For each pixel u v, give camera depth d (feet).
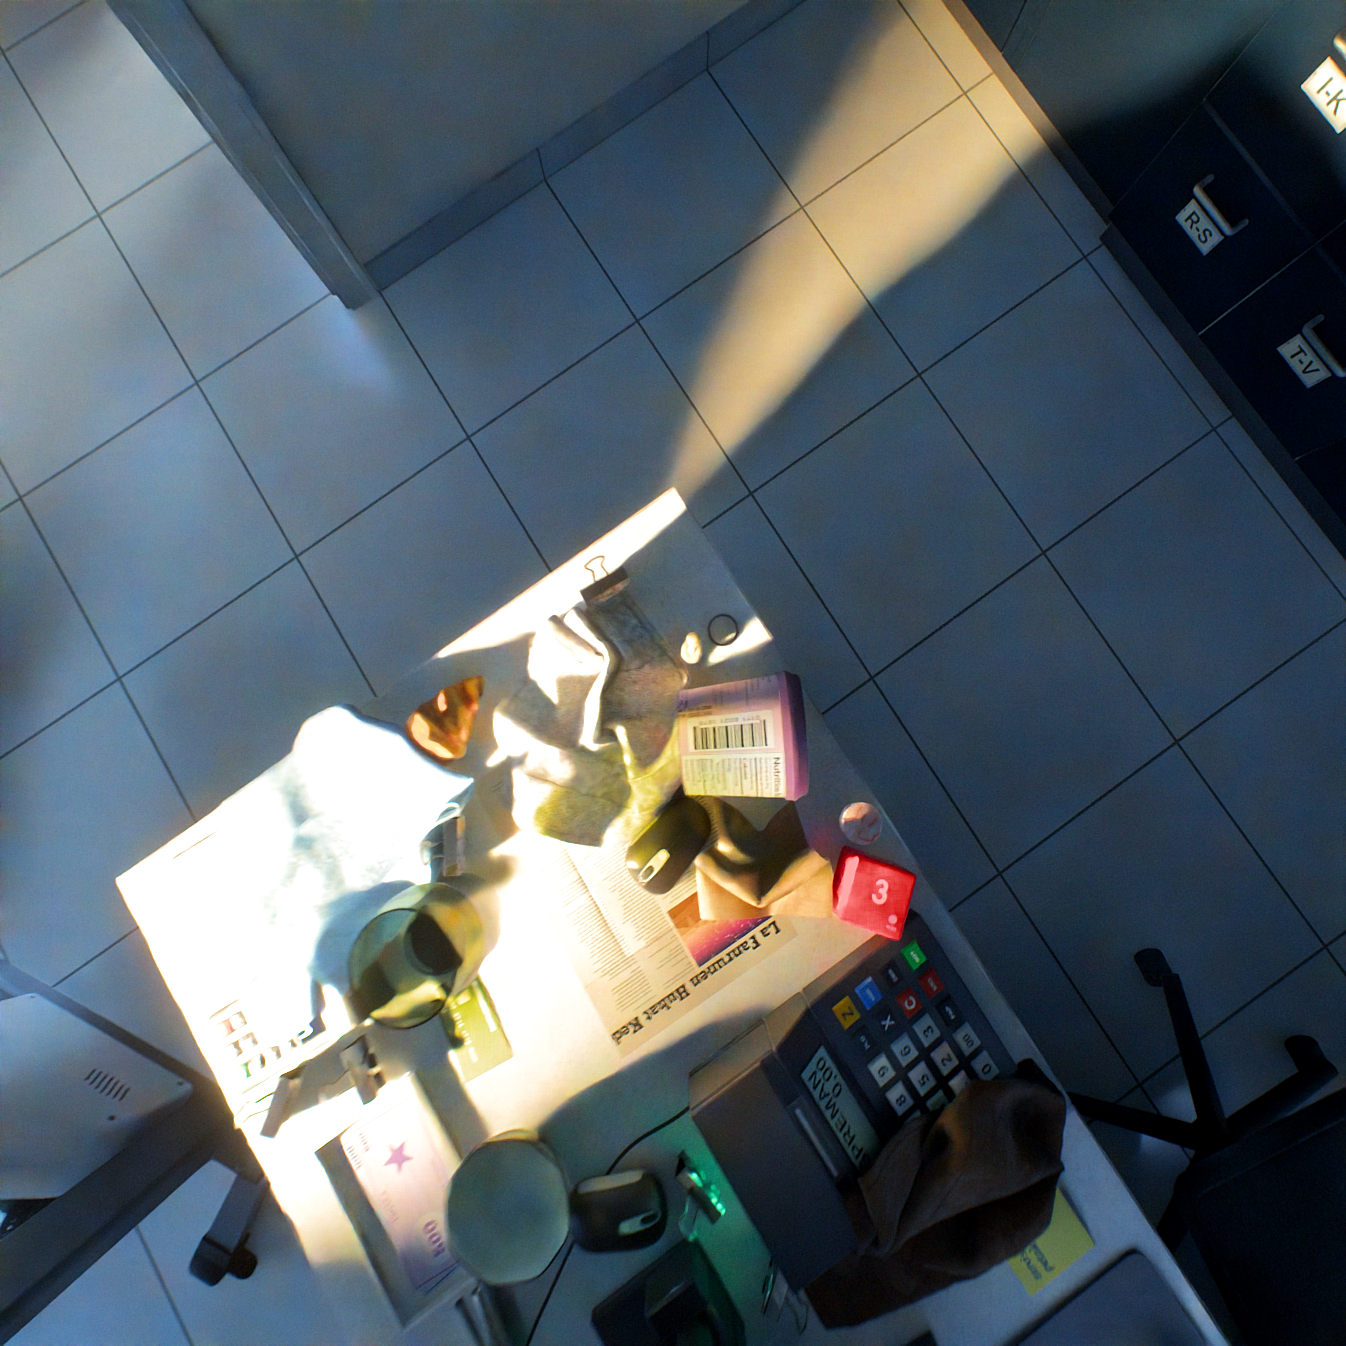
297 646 4.894
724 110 5.235
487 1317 2.106
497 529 4.945
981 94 5.196
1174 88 4.099
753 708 2.028
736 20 5.061
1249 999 4.504
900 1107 2.054
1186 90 4.053
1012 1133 2.080
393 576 4.929
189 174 5.285
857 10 5.291
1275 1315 2.950
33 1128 3.556
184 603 4.945
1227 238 4.176
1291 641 4.730
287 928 2.245
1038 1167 2.045
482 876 2.318
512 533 4.939
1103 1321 2.127
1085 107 4.592
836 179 5.157
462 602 4.897
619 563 2.416
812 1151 1.954
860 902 2.090
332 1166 2.224
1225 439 4.884
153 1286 4.488
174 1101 4.123
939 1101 2.066
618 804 2.291
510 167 4.944
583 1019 2.264
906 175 5.146
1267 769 4.648
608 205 5.180
